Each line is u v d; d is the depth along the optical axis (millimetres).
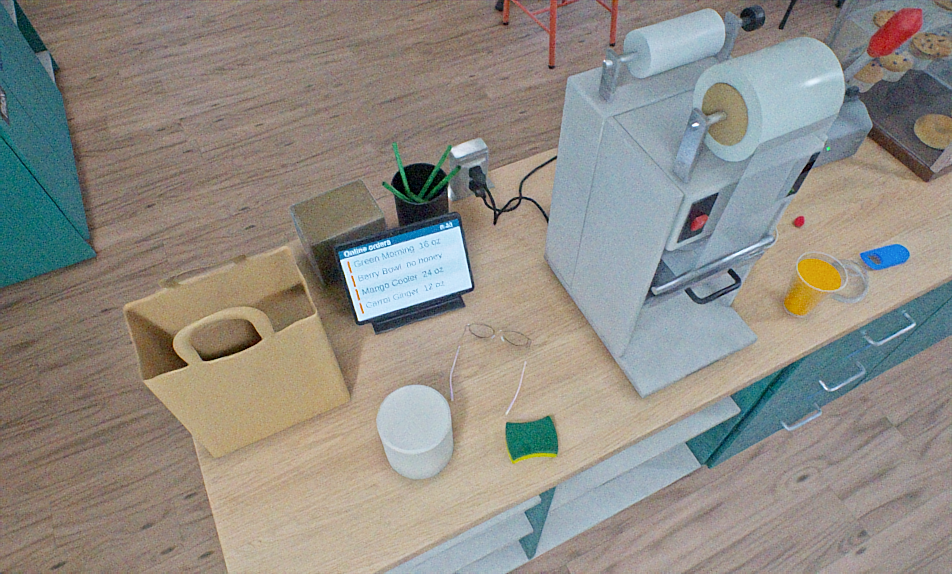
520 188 1482
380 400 1181
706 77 804
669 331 1234
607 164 971
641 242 966
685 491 2007
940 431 2130
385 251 1207
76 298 2395
